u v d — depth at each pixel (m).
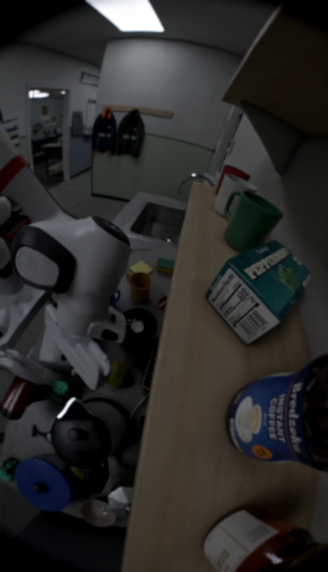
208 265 0.246
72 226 0.189
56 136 3.808
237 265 0.157
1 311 0.224
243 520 0.051
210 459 0.102
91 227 0.189
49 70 0.761
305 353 0.195
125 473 0.273
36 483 0.156
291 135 0.260
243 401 0.115
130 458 0.336
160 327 0.624
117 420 0.316
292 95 0.108
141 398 0.459
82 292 0.215
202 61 0.945
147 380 0.496
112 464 0.310
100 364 0.256
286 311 0.138
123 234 0.229
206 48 0.763
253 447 0.084
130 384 0.477
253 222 0.240
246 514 0.057
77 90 1.597
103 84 1.206
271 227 0.242
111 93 1.346
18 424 0.279
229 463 0.101
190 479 0.088
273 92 0.127
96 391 0.433
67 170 2.879
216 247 0.280
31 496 0.122
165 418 0.119
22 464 0.173
